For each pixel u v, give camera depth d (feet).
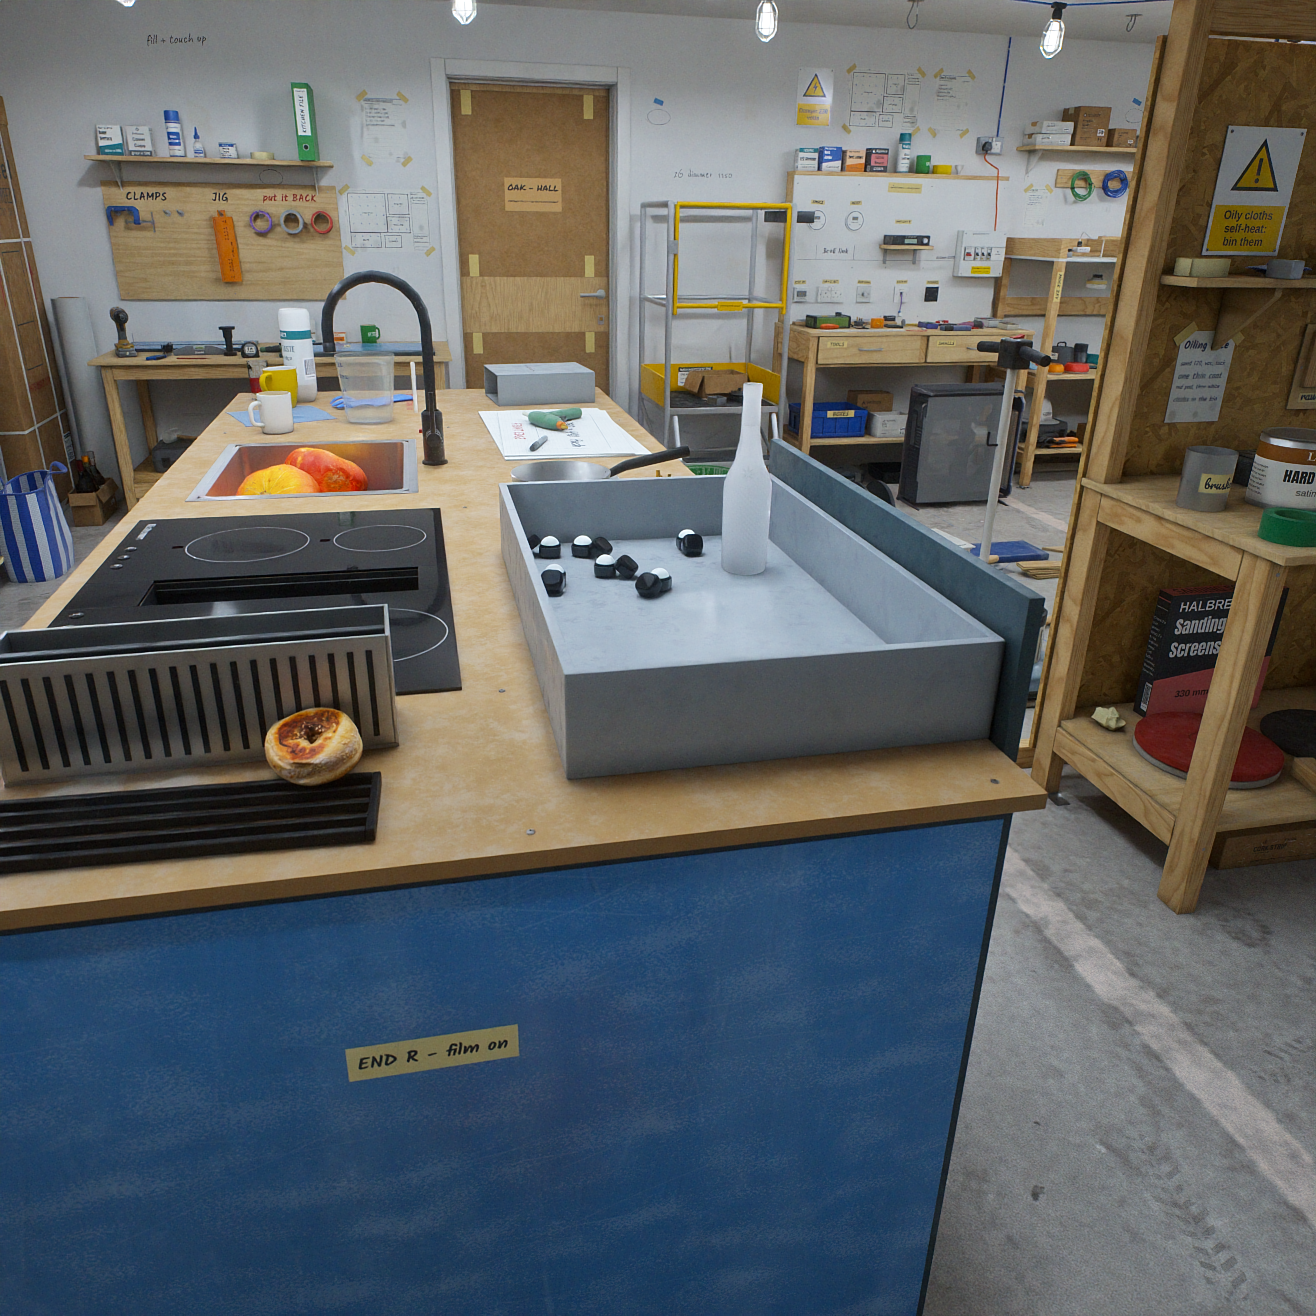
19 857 2.757
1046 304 19.944
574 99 17.239
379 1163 3.305
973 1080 5.894
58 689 3.097
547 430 8.445
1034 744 8.933
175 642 3.275
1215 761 6.865
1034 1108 5.714
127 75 15.477
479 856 2.869
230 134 16.060
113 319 15.134
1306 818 7.291
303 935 2.912
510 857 2.888
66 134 15.594
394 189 16.848
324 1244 3.389
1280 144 7.287
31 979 2.777
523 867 2.911
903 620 4.082
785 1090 3.587
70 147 15.668
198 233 16.440
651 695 3.212
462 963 3.072
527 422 8.757
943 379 20.286
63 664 3.073
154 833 2.879
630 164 17.504
